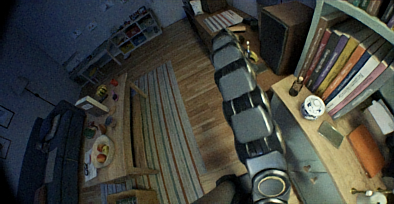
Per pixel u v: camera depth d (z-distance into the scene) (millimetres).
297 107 431
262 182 140
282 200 136
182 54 1909
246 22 891
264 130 145
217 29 975
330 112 360
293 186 733
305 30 391
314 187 433
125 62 2443
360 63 197
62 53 2068
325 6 225
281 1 584
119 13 2173
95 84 2489
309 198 509
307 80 438
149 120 1432
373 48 163
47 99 1665
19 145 846
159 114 1434
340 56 252
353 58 207
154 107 1512
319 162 350
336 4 184
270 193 136
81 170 1344
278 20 406
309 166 421
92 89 2424
